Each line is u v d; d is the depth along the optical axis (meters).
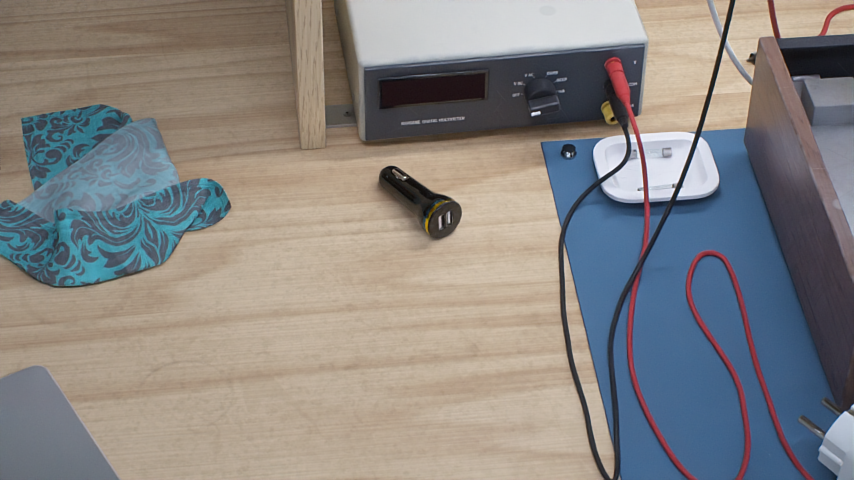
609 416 1.272
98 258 1.363
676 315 1.338
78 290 1.357
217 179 1.441
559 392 1.290
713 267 1.372
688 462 1.243
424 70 1.417
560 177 1.441
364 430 1.265
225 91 1.515
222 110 1.499
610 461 1.247
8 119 1.490
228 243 1.392
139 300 1.350
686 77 1.530
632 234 1.397
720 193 1.428
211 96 1.511
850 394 1.249
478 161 1.457
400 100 1.430
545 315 1.341
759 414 1.273
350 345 1.320
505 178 1.443
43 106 1.502
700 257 1.376
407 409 1.279
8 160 1.456
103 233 1.374
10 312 1.341
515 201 1.425
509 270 1.373
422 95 1.429
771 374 1.299
